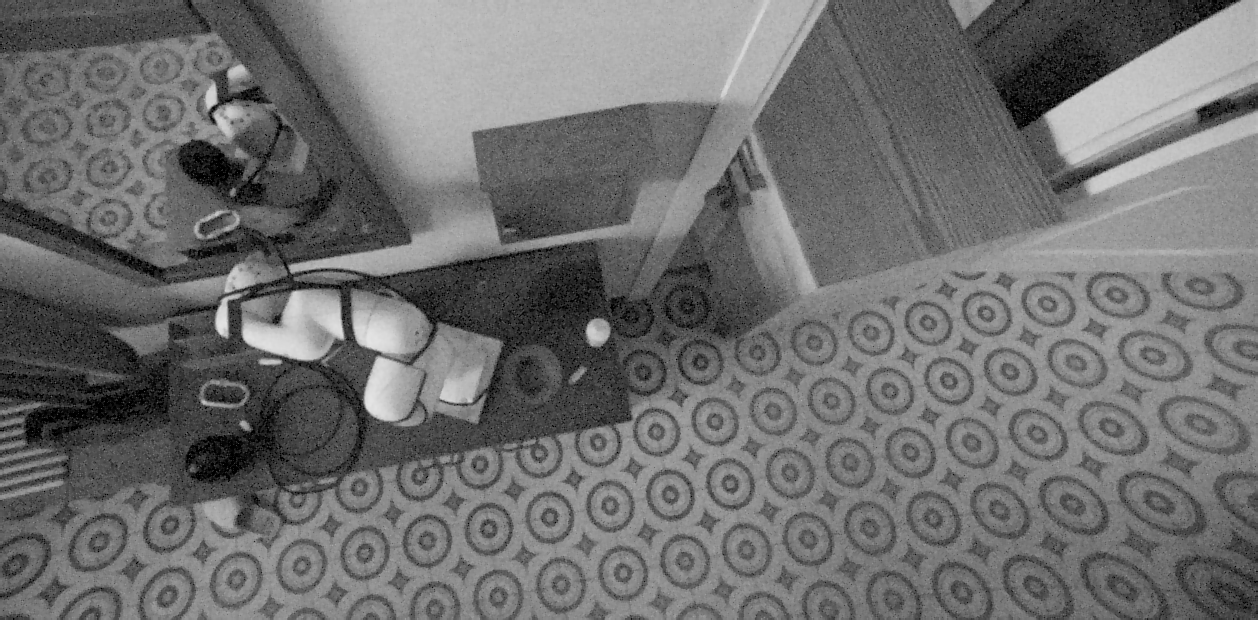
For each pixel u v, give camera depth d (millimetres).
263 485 1499
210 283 1482
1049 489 2274
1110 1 1892
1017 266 2396
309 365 1564
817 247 1687
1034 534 2238
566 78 930
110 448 1884
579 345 1578
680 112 1091
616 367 1563
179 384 1562
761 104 1107
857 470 2288
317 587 2202
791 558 2215
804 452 2305
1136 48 1846
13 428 1898
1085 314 2430
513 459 2305
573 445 2316
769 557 2216
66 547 2250
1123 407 2346
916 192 1725
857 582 2195
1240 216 1946
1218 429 2333
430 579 2205
